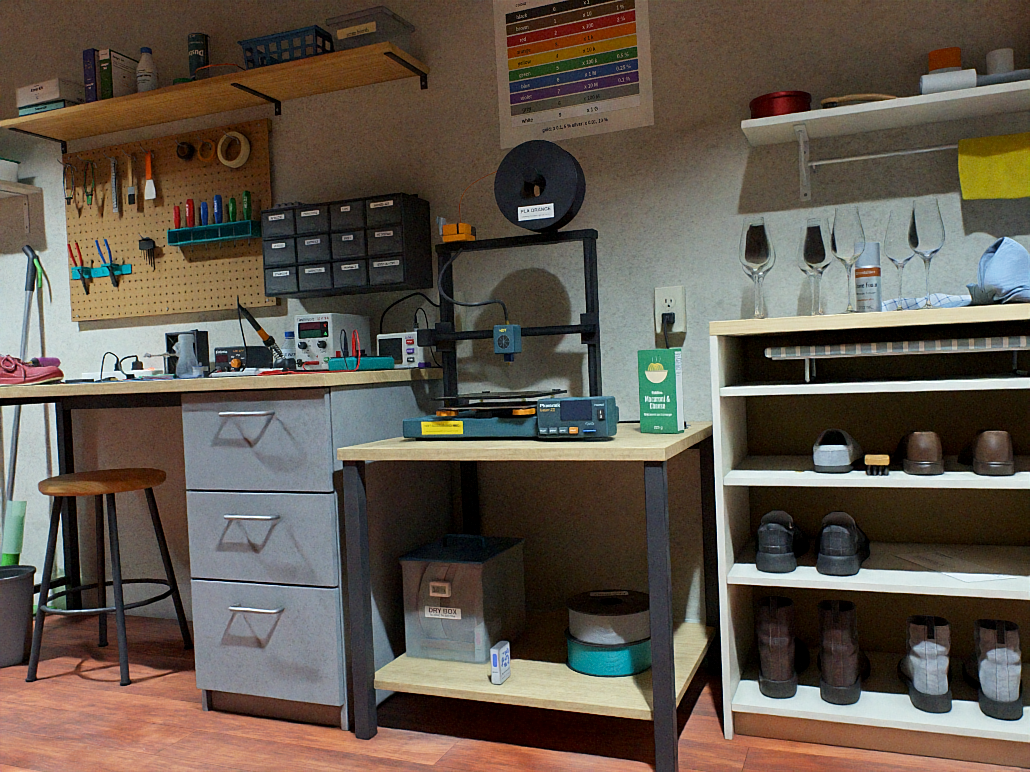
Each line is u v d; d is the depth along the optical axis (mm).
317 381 1835
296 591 1896
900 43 1968
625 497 2250
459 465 2425
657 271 2196
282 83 2439
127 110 2622
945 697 1661
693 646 1977
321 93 2541
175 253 2741
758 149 2092
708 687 2042
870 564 1795
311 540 1876
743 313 2121
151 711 2043
